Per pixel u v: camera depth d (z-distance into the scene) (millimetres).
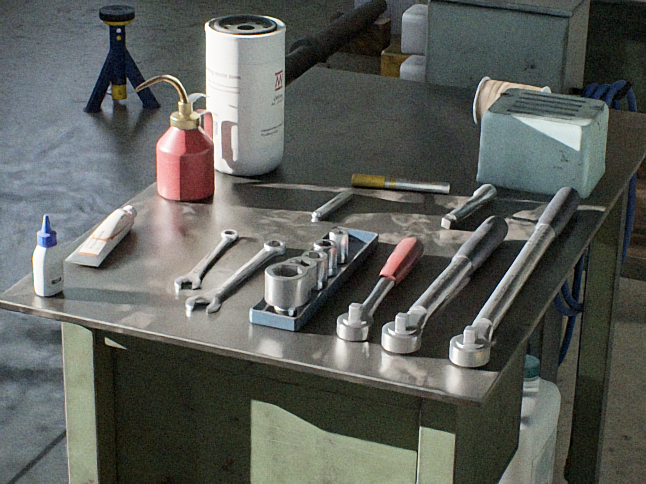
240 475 2035
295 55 5286
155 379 2030
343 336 1875
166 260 2065
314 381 1891
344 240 2048
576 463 2790
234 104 2276
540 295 1996
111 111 5227
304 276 1893
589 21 3701
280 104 2308
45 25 6083
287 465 2003
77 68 5622
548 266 2074
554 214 2144
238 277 2007
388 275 1992
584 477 2794
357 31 5688
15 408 3488
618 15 3627
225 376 1989
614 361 3746
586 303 2675
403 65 2843
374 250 2107
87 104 5221
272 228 2165
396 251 2047
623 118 2596
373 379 1796
